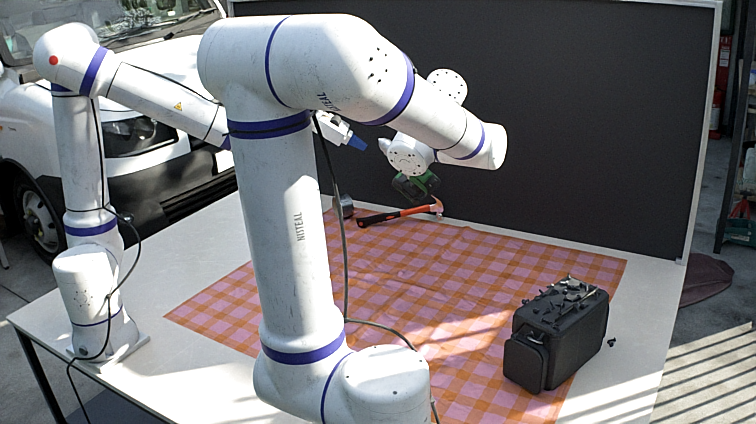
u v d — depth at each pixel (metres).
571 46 1.780
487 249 2.034
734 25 4.954
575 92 1.835
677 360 2.481
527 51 1.860
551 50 1.818
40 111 2.813
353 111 0.817
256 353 1.565
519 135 1.996
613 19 1.678
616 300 1.699
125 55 3.349
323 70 0.742
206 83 0.855
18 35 3.173
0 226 4.278
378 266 1.967
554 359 1.319
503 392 1.378
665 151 1.758
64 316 1.757
